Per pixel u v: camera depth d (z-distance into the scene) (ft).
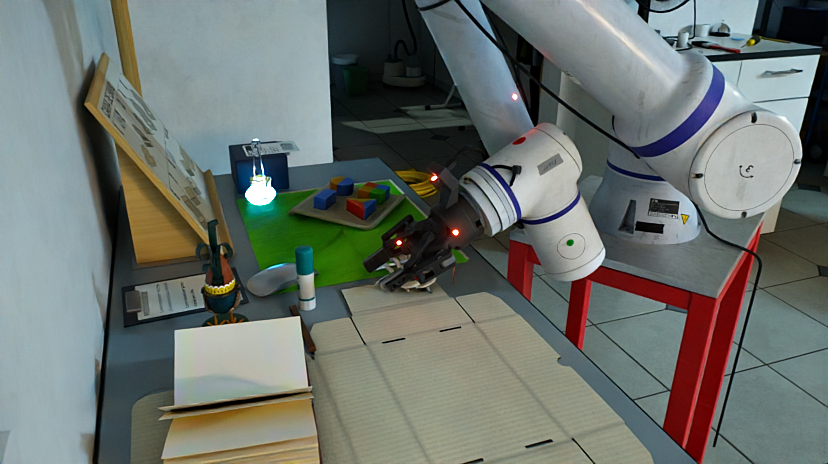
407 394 2.568
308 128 8.070
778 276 8.994
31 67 2.205
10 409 1.431
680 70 2.859
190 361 2.484
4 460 0.919
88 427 2.281
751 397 6.641
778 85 8.510
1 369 1.409
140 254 3.547
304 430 2.163
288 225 4.054
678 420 3.634
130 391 2.591
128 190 3.392
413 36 19.544
